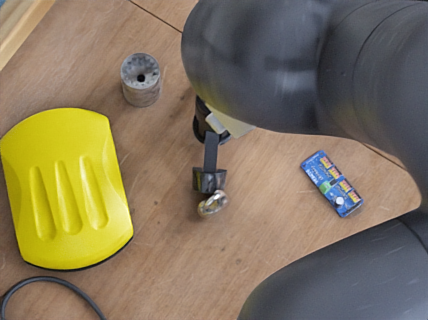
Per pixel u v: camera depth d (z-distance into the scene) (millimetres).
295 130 609
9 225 985
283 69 579
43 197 947
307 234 986
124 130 1016
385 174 1006
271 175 1004
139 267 974
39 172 951
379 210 995
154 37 1047
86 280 970
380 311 475
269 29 582
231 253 980
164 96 1027
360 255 492
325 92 572
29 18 516
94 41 1045
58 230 943
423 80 476
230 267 975
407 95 481
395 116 489
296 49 578
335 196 994
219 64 608
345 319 475
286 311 484
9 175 962
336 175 994
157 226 987
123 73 987
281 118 596
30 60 1037
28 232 947
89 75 1033
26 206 947
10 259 975
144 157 1008
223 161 1008
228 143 1013
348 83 534
